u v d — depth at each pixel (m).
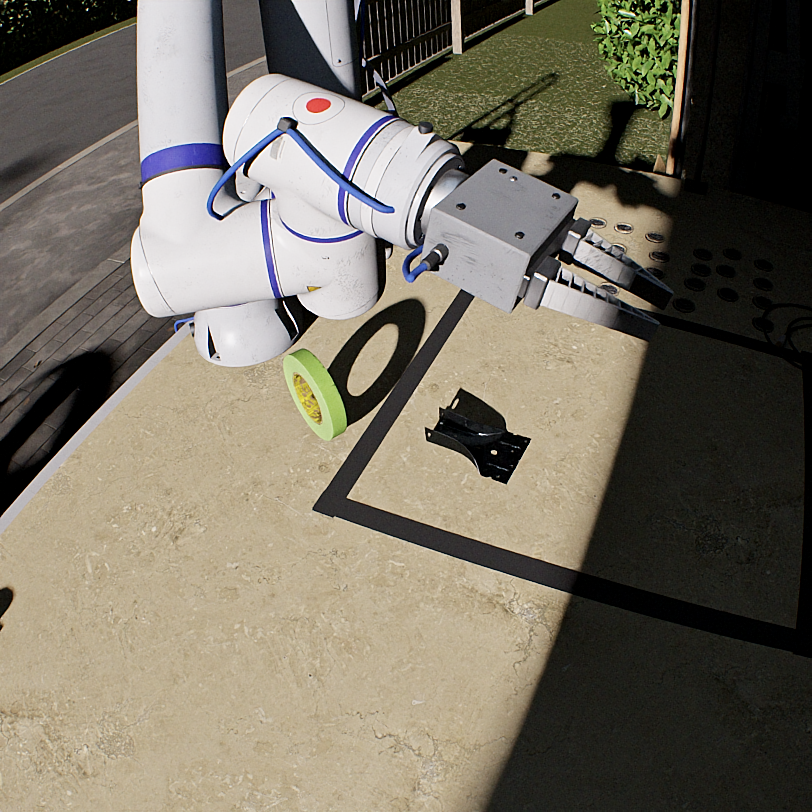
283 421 0.972
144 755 0.601
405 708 0.646
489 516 0.828
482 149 1.709
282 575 0.776
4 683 0.650
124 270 2.960
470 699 0.650
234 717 0.640
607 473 0.868
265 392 1.022
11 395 2.323
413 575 0.770
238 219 0.591
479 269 0.466
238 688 0.666
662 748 0.587
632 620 0.704
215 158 0.594
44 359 2.481
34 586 0.760
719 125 1.708
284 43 0.766
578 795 0.561
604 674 0.659
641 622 0.701
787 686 0.613
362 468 0.897
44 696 0.643
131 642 0.706
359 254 0.603
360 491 0.868
